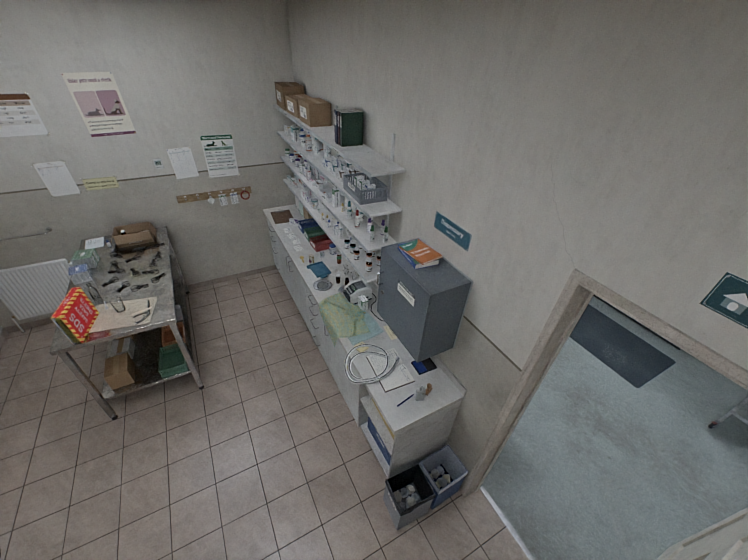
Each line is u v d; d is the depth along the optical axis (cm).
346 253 266.6
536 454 272.1
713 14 76.6
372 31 196.7
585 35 100.3
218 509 230.8
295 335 362.6
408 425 192.8
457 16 140.0
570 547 223.4
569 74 107.1
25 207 296.4
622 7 90.8
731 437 292.4
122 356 280.7
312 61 285.8
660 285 99.9
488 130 141.0
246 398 299.4
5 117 260.4
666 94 87.4
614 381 334.4
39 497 231.3
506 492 248.4
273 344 351.0
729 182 81.3
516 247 143.9
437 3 147.7
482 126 143.2
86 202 315.3
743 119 76.7
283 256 374.1
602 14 95.2
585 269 119.1
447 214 179.2
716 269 87.6
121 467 249.1
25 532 215.5
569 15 102.7
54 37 249.6
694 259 91.1
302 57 303.5
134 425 274.9
